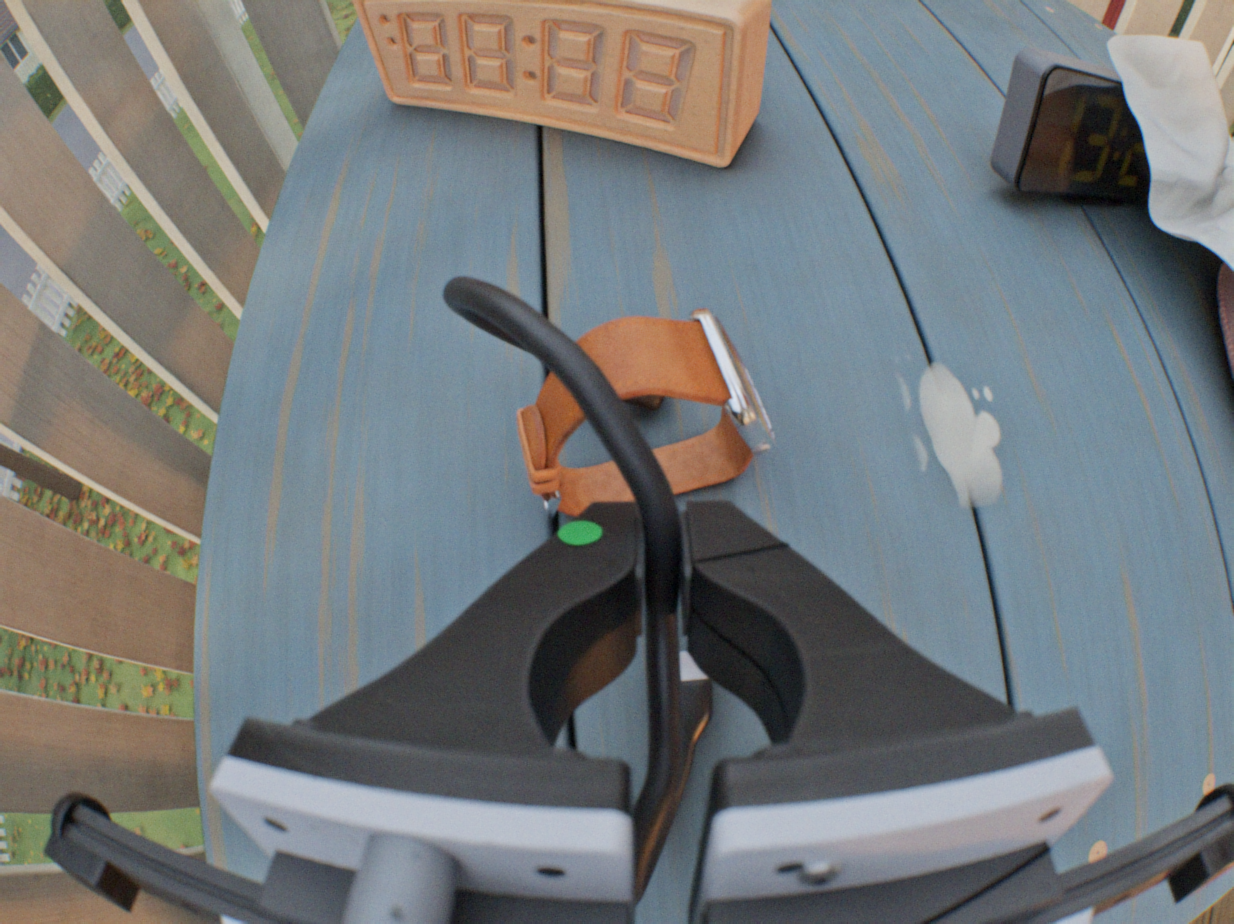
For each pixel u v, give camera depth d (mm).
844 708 68
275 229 257
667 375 130
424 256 240
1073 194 231
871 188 244
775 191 244
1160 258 228
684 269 229
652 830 102
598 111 248
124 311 437
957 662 169
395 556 193
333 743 54
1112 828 137
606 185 249
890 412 202
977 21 319
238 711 175
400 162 267
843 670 74
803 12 311
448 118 278
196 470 556
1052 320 214
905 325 215
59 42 265
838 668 74
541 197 256
